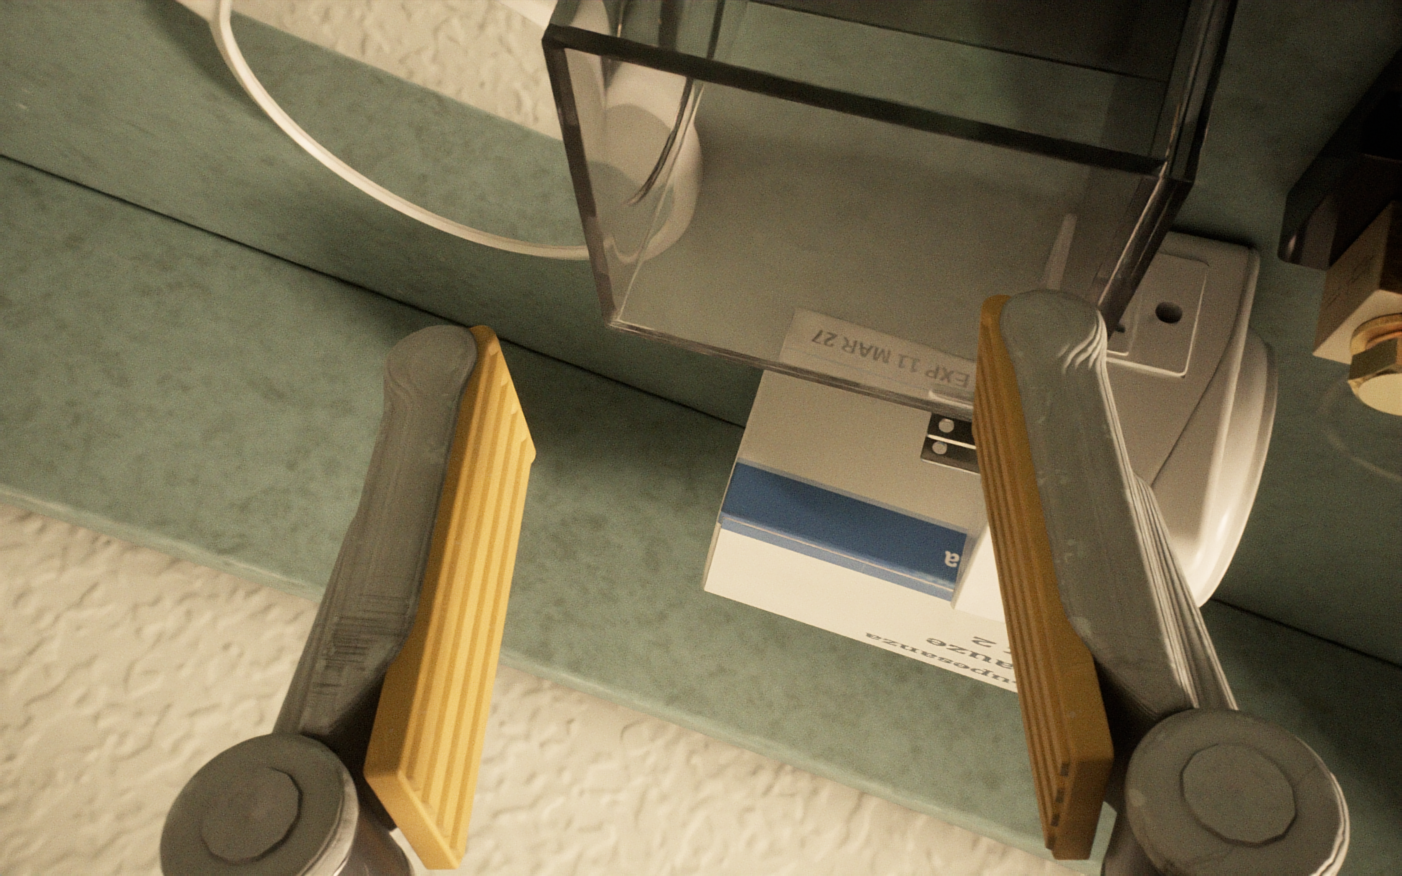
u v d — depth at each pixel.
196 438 0.425
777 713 0.430
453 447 0.153
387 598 0.140
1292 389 0.339
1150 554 0.136
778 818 0.440
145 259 0.440
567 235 0.355
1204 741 0.122
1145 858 0.121
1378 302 0.241
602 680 0.424
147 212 0.446
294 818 0.126
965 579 0.309
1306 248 0.264
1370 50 0.237
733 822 0.437
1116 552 0.135
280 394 0.434
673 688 0.427
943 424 0.361
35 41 0.372
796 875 0.436
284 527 0.421
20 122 0.419
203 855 0.125
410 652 0.137
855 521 0.349
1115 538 0.136
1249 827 0.116
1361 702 0.469
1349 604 0.445
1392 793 0.461
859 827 0.444
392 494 0.149
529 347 0.456
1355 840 0.453
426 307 0.451
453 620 0.144
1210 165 0.273
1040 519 0.139
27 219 0.437
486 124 0.319
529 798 0.428
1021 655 0.145
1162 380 0.276
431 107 0.319
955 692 0.444
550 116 0.307
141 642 0.422
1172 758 0.121
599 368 0.454
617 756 0.437
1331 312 0.258
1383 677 0.474
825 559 0.354
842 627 0.406
